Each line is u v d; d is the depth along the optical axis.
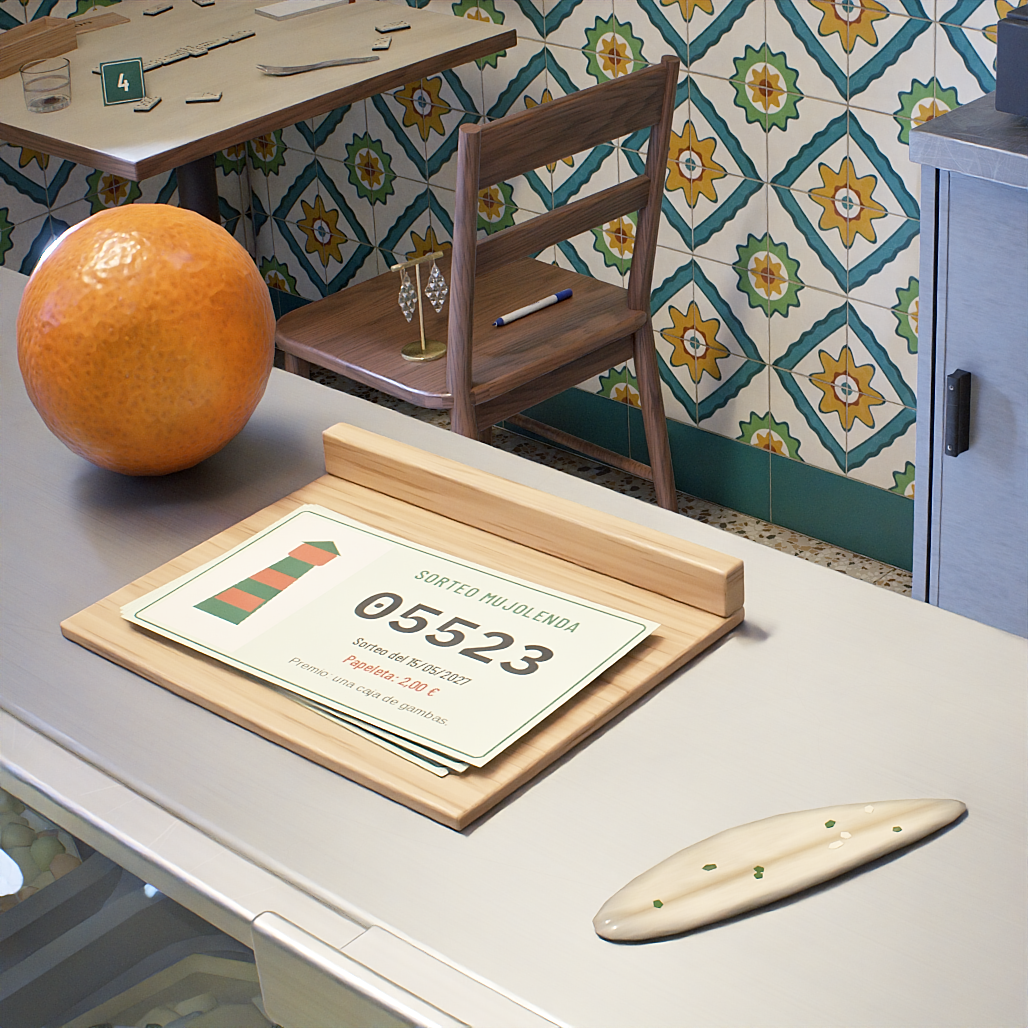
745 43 3.013
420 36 3.082
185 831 0.424
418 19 3.166
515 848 0.425
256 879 0.410
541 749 0.449
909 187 2.932
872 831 0.423
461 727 0.451
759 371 3.225
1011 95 2.139
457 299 2.613
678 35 3.083
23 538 0.540
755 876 0.411
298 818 0.433
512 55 3.300
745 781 0.445
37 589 0.516
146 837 0.422
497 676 0.469
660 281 3.283
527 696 0.461
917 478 2.346
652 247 2.867
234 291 0.543
